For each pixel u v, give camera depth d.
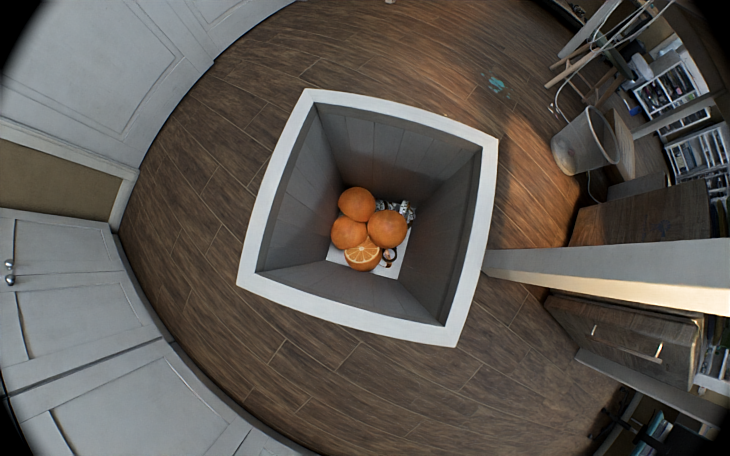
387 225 0.520
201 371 0.619
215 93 0.711
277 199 0.235
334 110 0.247
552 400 0.602
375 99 0.233
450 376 0.629
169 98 0.625
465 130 0.231
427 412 0.617
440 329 0.215
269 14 0.735
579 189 0.677
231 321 0.642
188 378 0.481
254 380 0.626
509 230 0.664
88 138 0.289
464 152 0.262
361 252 0.582
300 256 0.388
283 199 0.254
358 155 0.382
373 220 0.538
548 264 0.326
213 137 0.692
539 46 0.754
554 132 0.696
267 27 0.747
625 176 0.568
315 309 0.217
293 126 0.231
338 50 0.719
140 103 0.477
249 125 0.692
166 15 0.270
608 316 0.289
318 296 0.219
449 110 0.694
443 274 0.277
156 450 0.158
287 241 0.305
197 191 0.676
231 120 0.696
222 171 0.680
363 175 0.489
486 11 0.772
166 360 0.459
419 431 0.609
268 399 0.620
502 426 0.600
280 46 0.727
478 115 0.694
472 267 0.220
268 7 0.680
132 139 0.546
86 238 0.377
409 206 0.618
